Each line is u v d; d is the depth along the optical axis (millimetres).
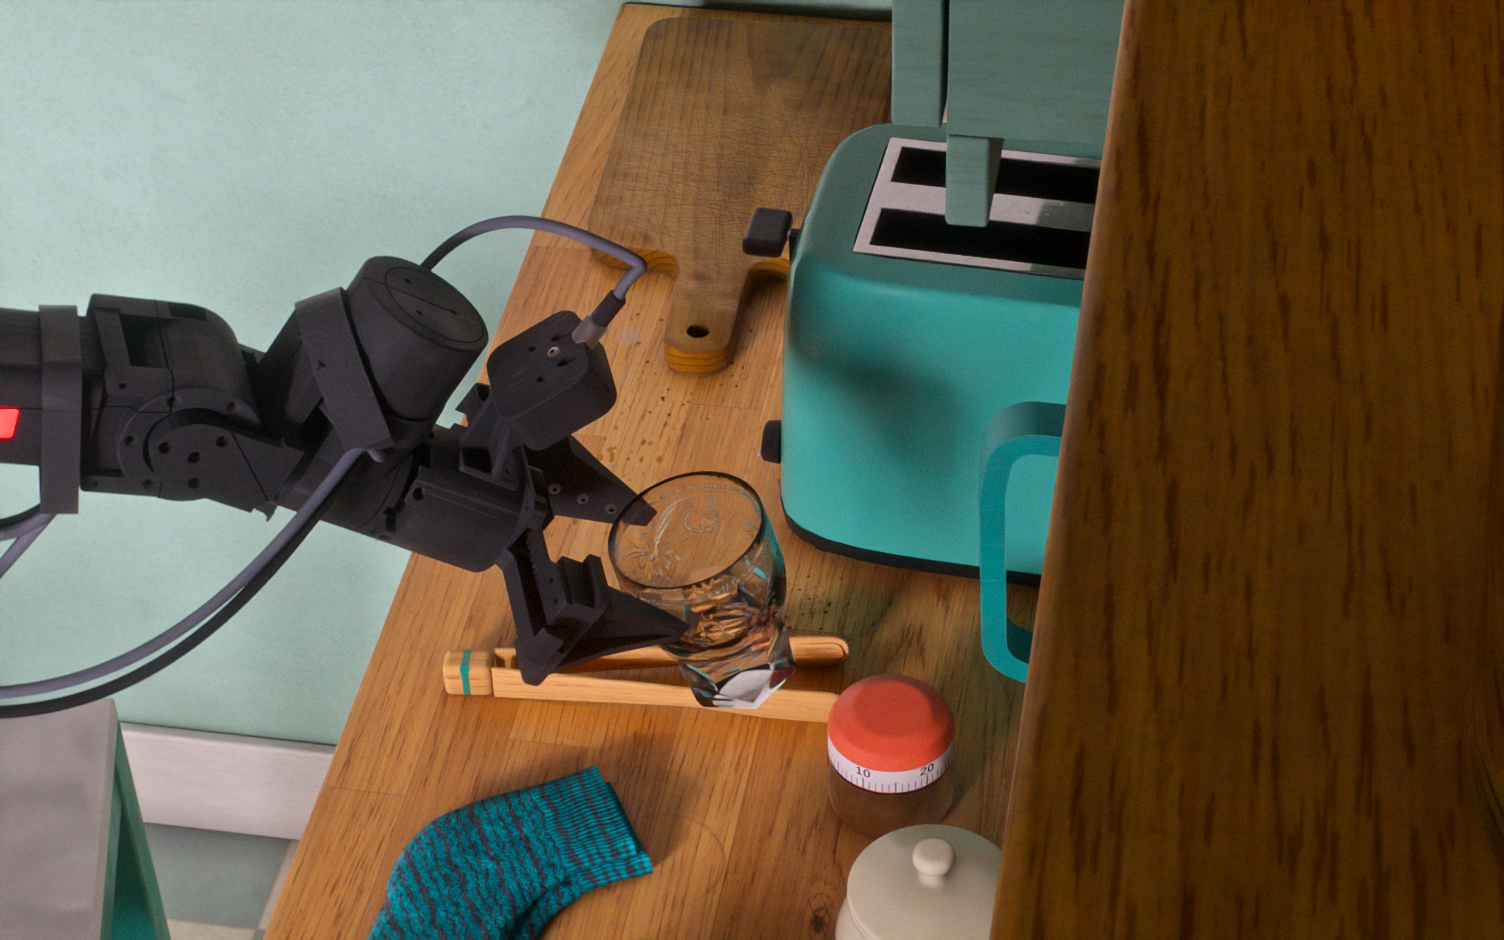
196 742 2606
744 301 1760
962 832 1356
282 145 2171
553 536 1620
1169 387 357
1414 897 295
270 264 2248
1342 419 351
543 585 1283
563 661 1312
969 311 1467
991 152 1051
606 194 1831
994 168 1073
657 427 1688
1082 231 1502
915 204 1521
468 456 1285
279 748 2595
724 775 1481
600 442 1679
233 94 2148
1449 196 385
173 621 2529
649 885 1427
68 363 1180
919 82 1035
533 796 1452
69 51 2148
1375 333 364
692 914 1413
